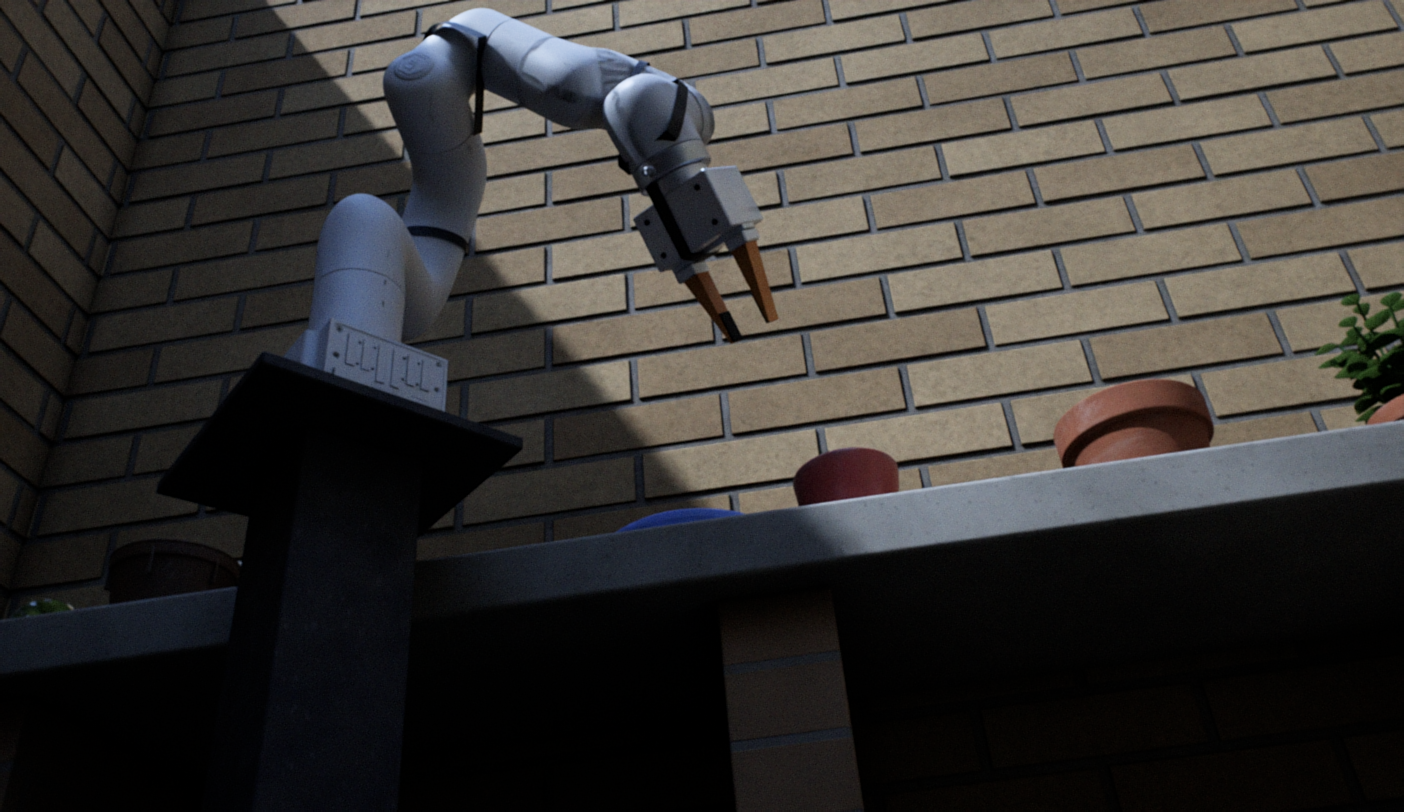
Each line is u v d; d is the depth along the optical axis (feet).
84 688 3.489
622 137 3.744
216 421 2.928
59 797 3.552
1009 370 4.813
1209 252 5.004
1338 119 5.325
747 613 3.314
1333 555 3.462
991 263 5.129
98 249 5.900
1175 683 4.029
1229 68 5.578
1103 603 3.611
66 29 5.908
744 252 3.705
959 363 4.865
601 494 4.758
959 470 4.591
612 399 5.009
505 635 3.432
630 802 4.051
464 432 3.061
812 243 5.351
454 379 5.191
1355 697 3.911
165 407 5.332
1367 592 3.717
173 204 6.083
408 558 2.979
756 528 3.311
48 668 3.381
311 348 3.080
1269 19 5.723
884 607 3.497
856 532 3.261
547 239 5.580
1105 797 3.851
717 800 4.014
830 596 3.309
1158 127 5.438
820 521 3.295
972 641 3.775
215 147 6.294
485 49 3.951
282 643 2.653
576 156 5.866
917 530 3.239
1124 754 3.923
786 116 5.822
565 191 5.740
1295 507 3.181
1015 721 4.025
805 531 3.285
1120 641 3.885
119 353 5.570
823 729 3.102
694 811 4.015
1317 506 3.187
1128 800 3.831
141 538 4.949
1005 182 5.381
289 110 6.378
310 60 6.597
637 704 3.986
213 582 3.993
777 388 4.922
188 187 6.143
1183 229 5.102
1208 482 3.197
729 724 3.145
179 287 5.745
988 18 6.009
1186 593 3.602
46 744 3.530
